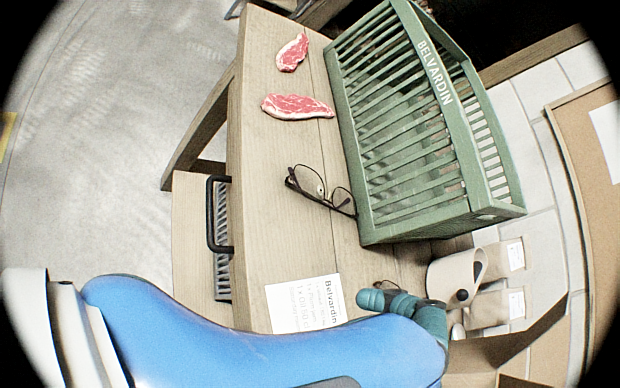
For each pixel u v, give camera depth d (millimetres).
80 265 798
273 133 418
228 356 52
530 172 654
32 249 669
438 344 84
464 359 350
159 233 1046
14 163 662
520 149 681
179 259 866
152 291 54
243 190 361
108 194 945
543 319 318
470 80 580
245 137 386
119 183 986
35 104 754
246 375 51
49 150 793
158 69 1214
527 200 658
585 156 500
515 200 498
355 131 481
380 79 662
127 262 929
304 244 395
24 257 634
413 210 387
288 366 57
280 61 461
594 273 449
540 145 626
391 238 457
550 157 600
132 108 1089
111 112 1017
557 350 347
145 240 1001
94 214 888
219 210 999
